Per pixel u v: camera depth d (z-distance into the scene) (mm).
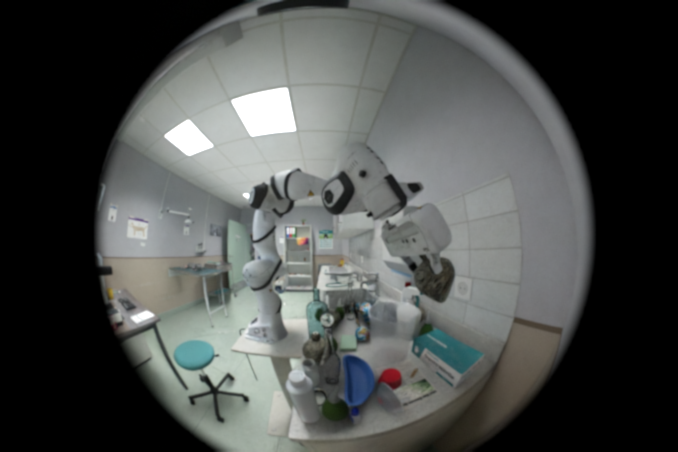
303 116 1102
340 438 82
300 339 534
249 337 461
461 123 321
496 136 204
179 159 1013
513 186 196
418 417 108
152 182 757
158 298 812
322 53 461
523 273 168
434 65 284
